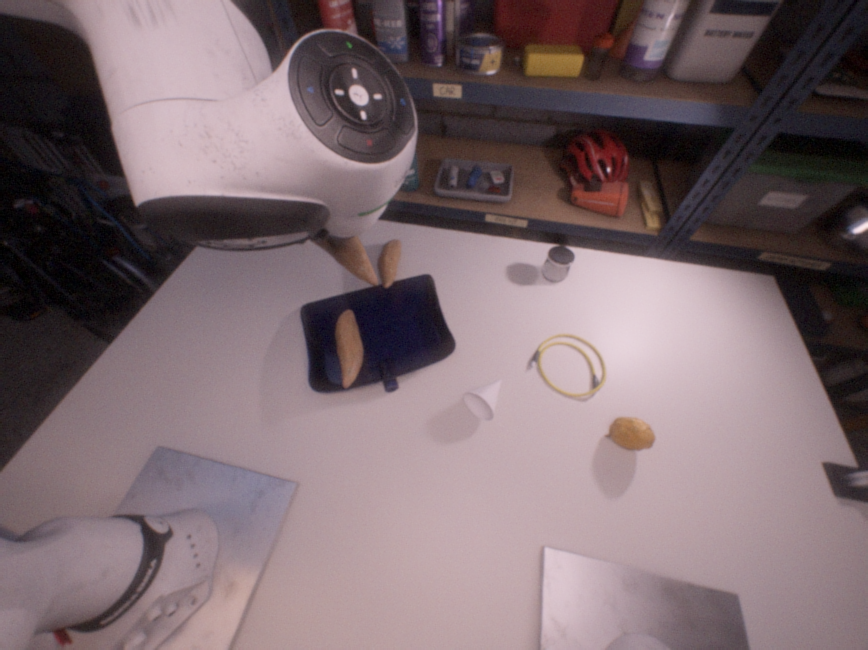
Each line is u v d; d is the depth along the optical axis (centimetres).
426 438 63.9
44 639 46.8
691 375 70.5
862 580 50.7
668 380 70.0
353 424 65.6
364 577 52.0
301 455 62.4
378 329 76.7
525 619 48.9
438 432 64.5
